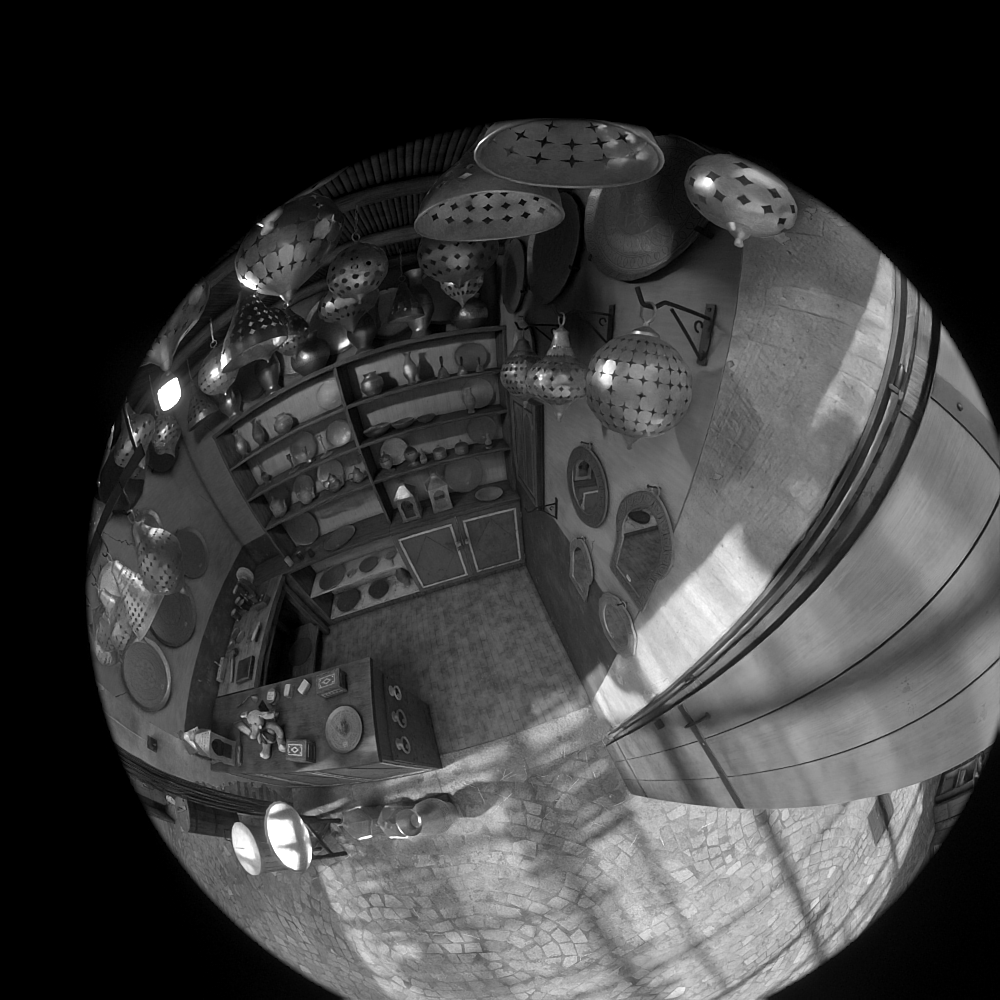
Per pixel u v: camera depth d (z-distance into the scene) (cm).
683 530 56.3
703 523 49.9
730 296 20.3
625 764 126.3
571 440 92.0
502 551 231.3
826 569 28.1
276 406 89.9
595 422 73.3
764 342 21.3
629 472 67.2
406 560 196.4
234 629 108.1
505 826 120.9
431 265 34.3
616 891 89.8
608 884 93.8
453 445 176.6
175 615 52.4
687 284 24.8
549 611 217.5
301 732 78.8
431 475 168.7
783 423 25.8
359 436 128.8
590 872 100.4
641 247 24.6
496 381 152.5
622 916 75.8
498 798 132.9
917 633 11.2
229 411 60.4
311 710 86.9
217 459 79.4
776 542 34.9
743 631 72.1
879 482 16.1
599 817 125.5
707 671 62.2
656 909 76.4
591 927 71.4
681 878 90.1
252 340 17.8
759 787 38.8
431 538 192.3
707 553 51.3
